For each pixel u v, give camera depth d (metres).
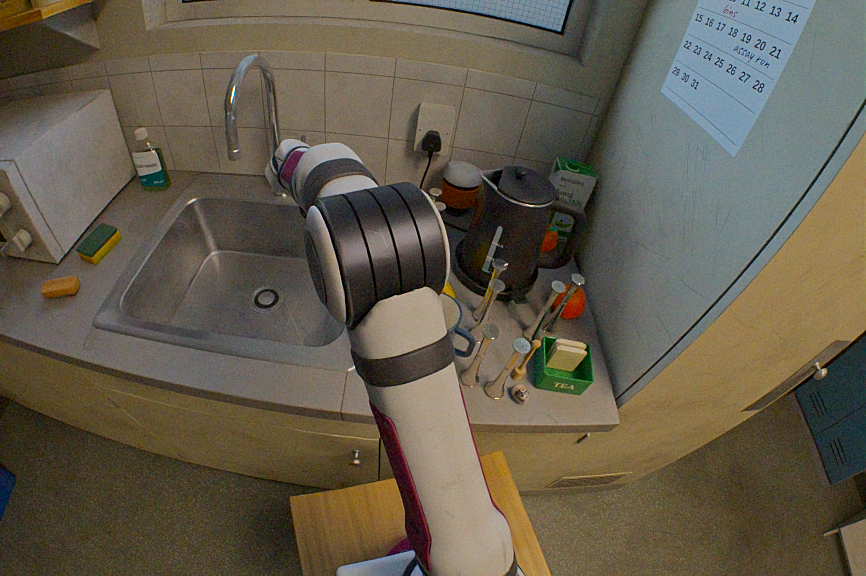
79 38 0.511
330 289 0.176
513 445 0.718
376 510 0.531
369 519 0.519
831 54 0.236
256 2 0.652
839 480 1.254
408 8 0.692
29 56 0.543
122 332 0.527
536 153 0.859
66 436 1.022
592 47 0.678
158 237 0.692
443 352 0.194
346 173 0.222
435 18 0.710
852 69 0.215
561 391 0.610
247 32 0.635
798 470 1.435
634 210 0.650
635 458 0.916
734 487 1.368
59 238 0.566
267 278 0.887
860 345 1.327
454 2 0.700
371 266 0.174
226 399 0.524
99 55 0.601
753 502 1.312
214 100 0.732
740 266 0.391
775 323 0.441
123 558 0.819
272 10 0.671
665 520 1.255
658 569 1.107
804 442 1.564
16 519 0.719
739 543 1.171
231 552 0.964
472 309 0.711
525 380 0.622
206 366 0.532
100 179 0.673
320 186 0.218
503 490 0.585
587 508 1.279
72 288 0.529
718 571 1.087
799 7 0.262
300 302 0.858
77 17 0.480
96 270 0.601
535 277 0.768
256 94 0.733
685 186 0.508
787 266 0.352
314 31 0.650
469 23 0.718
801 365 0.560
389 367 0.183
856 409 1.276
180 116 0.750
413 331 0.186
